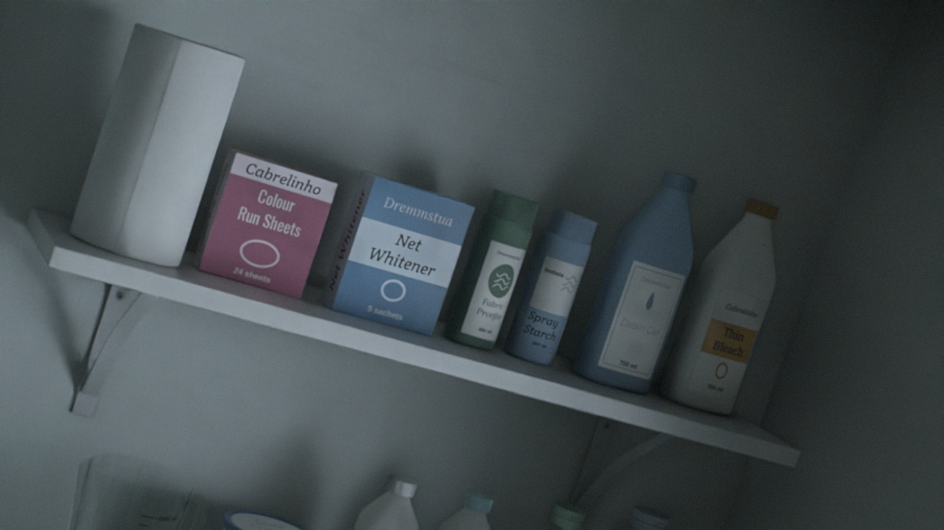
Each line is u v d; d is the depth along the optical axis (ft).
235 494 6.607
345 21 6.407
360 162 6.525
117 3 6.129
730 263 6.572
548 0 6.648
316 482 6.704
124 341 6.150
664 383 6.677
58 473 6.370
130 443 6.437
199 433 6.516
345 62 6.435
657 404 6.407
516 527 7.019
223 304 5.635
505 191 6.736
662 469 7.189
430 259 6.134
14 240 6.164
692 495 7.258
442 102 6.586
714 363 6.612
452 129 6.619
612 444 7.092
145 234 5.685
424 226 6.101
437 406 6.810
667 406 6.444
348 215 6.132
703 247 7.060
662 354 7.090
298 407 6.624
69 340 6.293
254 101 6.352
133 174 5.655
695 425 6.287
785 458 6.437
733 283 6.576
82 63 6.128
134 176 5.655
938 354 6.357
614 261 6.457
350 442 6.719
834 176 7.197
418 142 6.584
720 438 6.331
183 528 6.565
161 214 5.695
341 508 6.758
